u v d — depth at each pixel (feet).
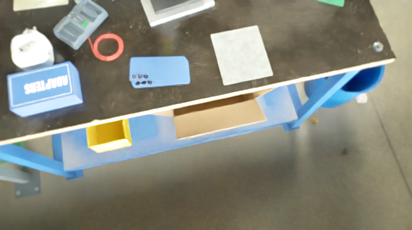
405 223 4.859
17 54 2.542
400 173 5.095
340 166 5.127
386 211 4.913
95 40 2.865
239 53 2.818
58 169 4.412
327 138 5.271
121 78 2.749
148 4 2.933
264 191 5.000
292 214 4.894
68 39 2.770
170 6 2.869
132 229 4.818
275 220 4.866
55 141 4.719
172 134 4.745
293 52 2.834
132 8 2.972
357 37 2.884
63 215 4.877
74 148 4.674
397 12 6.041
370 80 4.844
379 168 5.119
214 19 2.938
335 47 2.851
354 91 5.249
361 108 5.437
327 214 4.896
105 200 4.949
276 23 2.927
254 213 4.897
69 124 2.619
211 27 2.911
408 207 4.932
